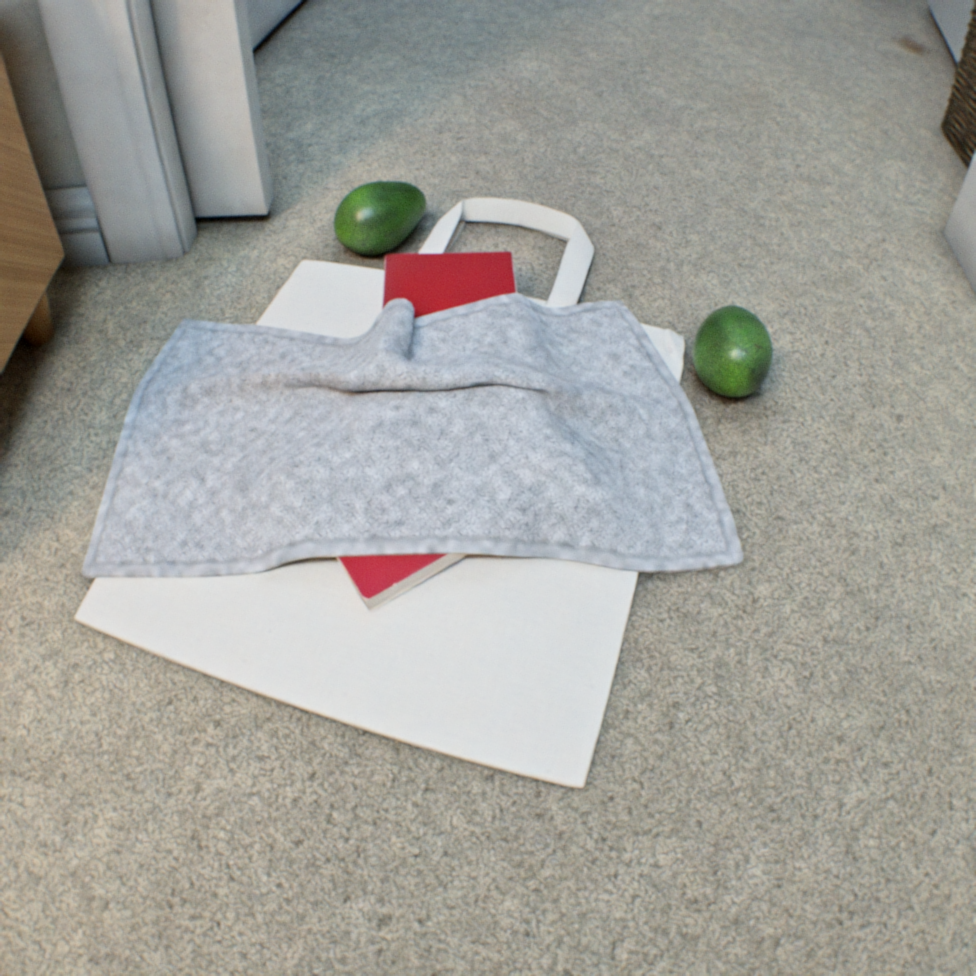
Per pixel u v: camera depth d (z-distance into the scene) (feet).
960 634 1.882
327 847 1.580
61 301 2.571
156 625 1.846
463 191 2.926
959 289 2.722
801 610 1.931
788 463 2.203
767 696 1.797
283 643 1.827
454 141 3.145
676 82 3.560
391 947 1.457
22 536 2.006
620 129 3.245
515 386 2.057
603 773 1.692
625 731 1.750
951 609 1.926
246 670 1.791
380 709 1.747
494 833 1.611
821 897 1.507
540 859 1.578
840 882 1.524
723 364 2.186
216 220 2.824
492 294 2.362
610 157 3.101
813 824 1.609
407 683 1.779
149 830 1.573
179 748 1.692
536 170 3.024
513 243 2.741
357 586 1.842
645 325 2.466
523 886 1.542
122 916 1.450
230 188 2.666
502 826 1.620
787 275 2.697
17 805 1.572
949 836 1.567
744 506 2.115
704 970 1.425
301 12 4.057
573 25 3.940
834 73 3.802
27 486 2.104
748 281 2.665
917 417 2.323
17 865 1.486
